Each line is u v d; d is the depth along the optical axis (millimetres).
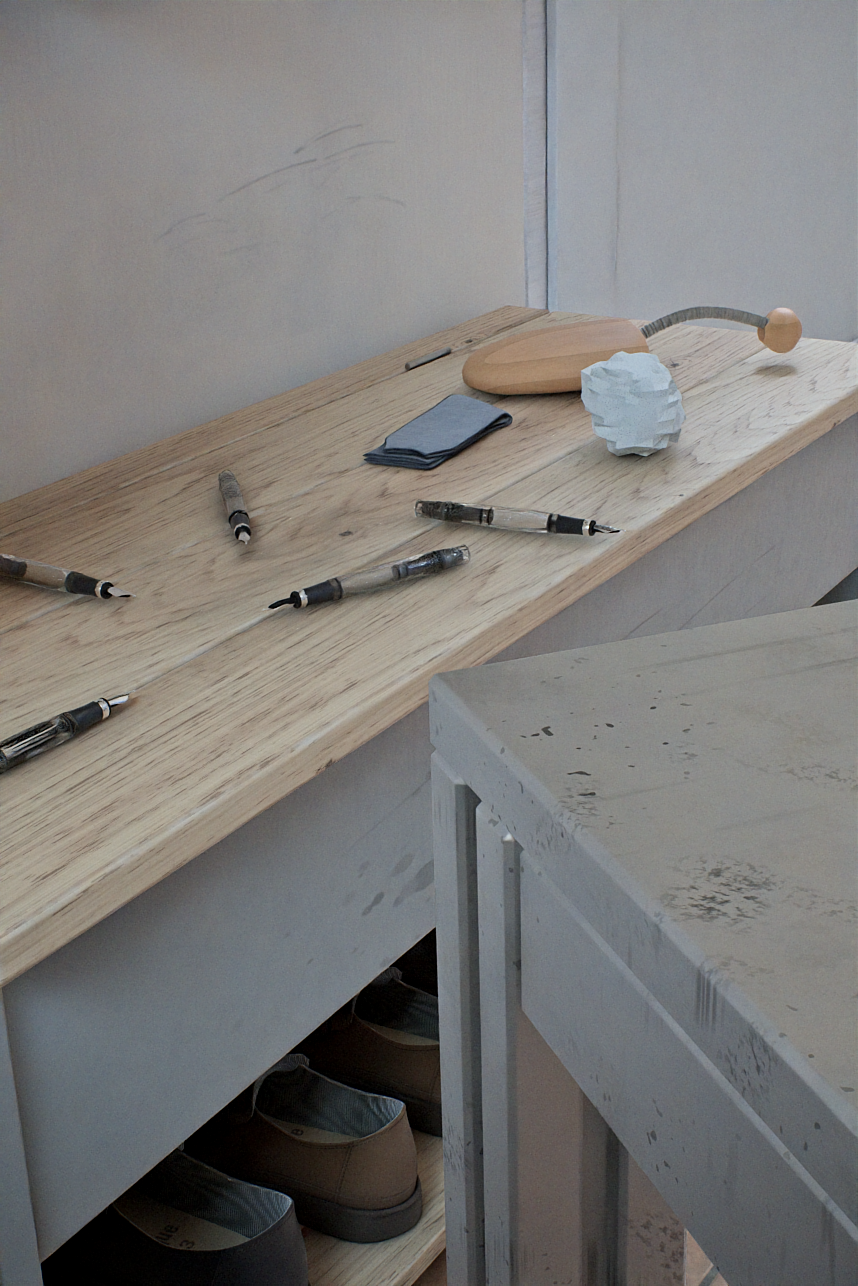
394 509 1113
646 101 1818
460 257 1588
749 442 1220
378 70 1436
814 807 302
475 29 1541
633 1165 368
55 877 714
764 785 309
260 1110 1182
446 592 983
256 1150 1109
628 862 287
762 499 1296
